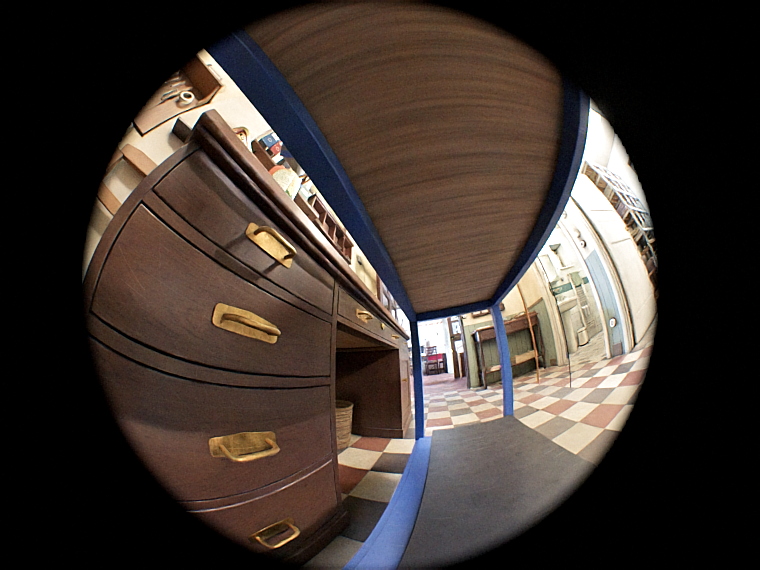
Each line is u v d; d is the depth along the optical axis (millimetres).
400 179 204
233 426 97
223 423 88
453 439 295
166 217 67
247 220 184
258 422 131
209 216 124
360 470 410
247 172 158
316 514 88
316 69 59
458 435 310
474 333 2003
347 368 1069
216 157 110
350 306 469
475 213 248
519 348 1708
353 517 134
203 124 60
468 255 362
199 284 113
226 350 131
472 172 177
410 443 650
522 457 97
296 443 166
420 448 402
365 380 991
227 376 121
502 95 56
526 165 134
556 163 98
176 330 78
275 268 233
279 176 253
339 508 136
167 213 67
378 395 917
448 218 266
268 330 167
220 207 138
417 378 627
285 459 132
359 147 160
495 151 136
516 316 1733
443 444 282
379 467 433
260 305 195
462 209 244
